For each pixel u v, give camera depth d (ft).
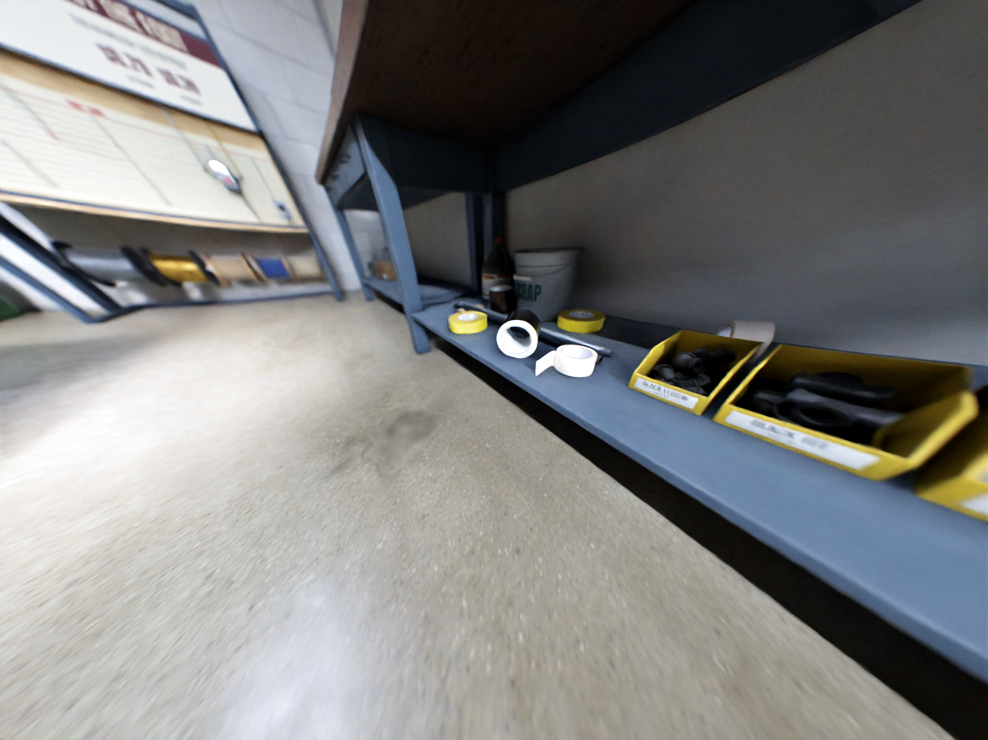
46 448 2.452
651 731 0.971
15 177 5.137
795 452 1.077
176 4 5.486
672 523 1.462
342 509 1.625
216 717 1.082
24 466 2.299
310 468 1.938
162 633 1.292
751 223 1.890
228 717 1.075
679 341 1.699
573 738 0.954
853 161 1.633
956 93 1.484
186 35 5.281
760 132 1.795
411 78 1.929
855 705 1.071
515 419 2.281
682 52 1.807
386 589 1.262
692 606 1.195
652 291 2.441
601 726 0.970
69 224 6.120
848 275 1.722
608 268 2.703
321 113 7.223
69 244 6.199
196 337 4.851
